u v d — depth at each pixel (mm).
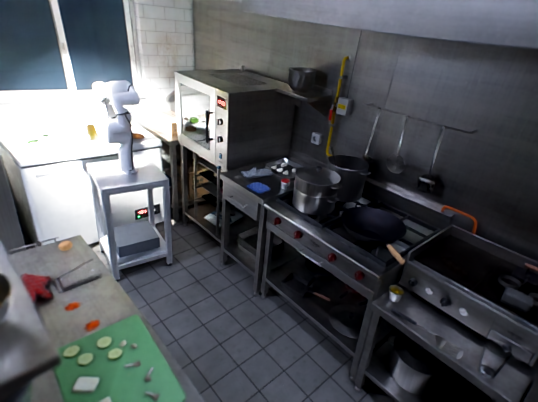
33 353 742
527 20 1107
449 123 2160
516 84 1901
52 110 3247
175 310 2652
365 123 2558
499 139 2006
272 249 2636
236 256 2944
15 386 709
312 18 1626
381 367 2185
